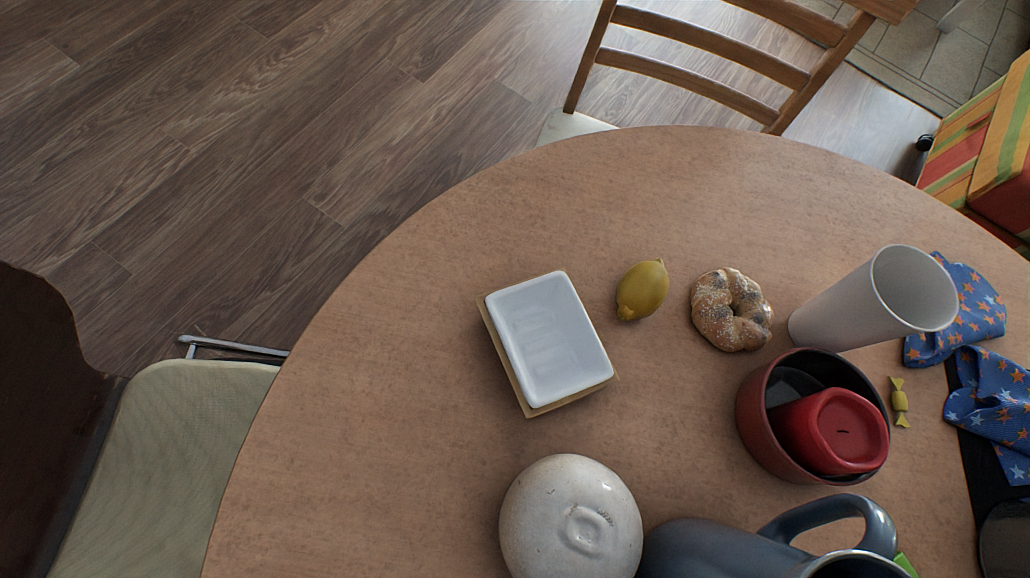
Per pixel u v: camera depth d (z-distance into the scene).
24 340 0.609
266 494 0.450
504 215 0.585
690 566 0.392
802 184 0.661
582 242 0.586
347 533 0.447
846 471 0.450
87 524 0.664
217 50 1.519
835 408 0.478
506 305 0.507
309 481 0.458
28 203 1.273
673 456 0.510
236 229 1.321
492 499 0.473
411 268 0.546
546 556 0.394
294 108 1.480
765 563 0.341
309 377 0.491
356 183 1.417
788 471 0.486
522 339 0.509
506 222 0.582
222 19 1.563
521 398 0.473
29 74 1.406
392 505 0.460
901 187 0.682
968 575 0.505
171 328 1.208
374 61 1.582
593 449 0.502
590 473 0.427
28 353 0.618
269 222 1.340
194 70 1.482
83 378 0.692
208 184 1.356
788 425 0.485
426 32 1.653
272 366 0.760
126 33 1.498
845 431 0.464
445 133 1.518
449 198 0.584
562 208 0.599
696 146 0.661
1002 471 0.550
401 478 0.469
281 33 1.574
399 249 0.553
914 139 1.770
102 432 0.710
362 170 1.434
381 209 1.397
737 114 1.703
